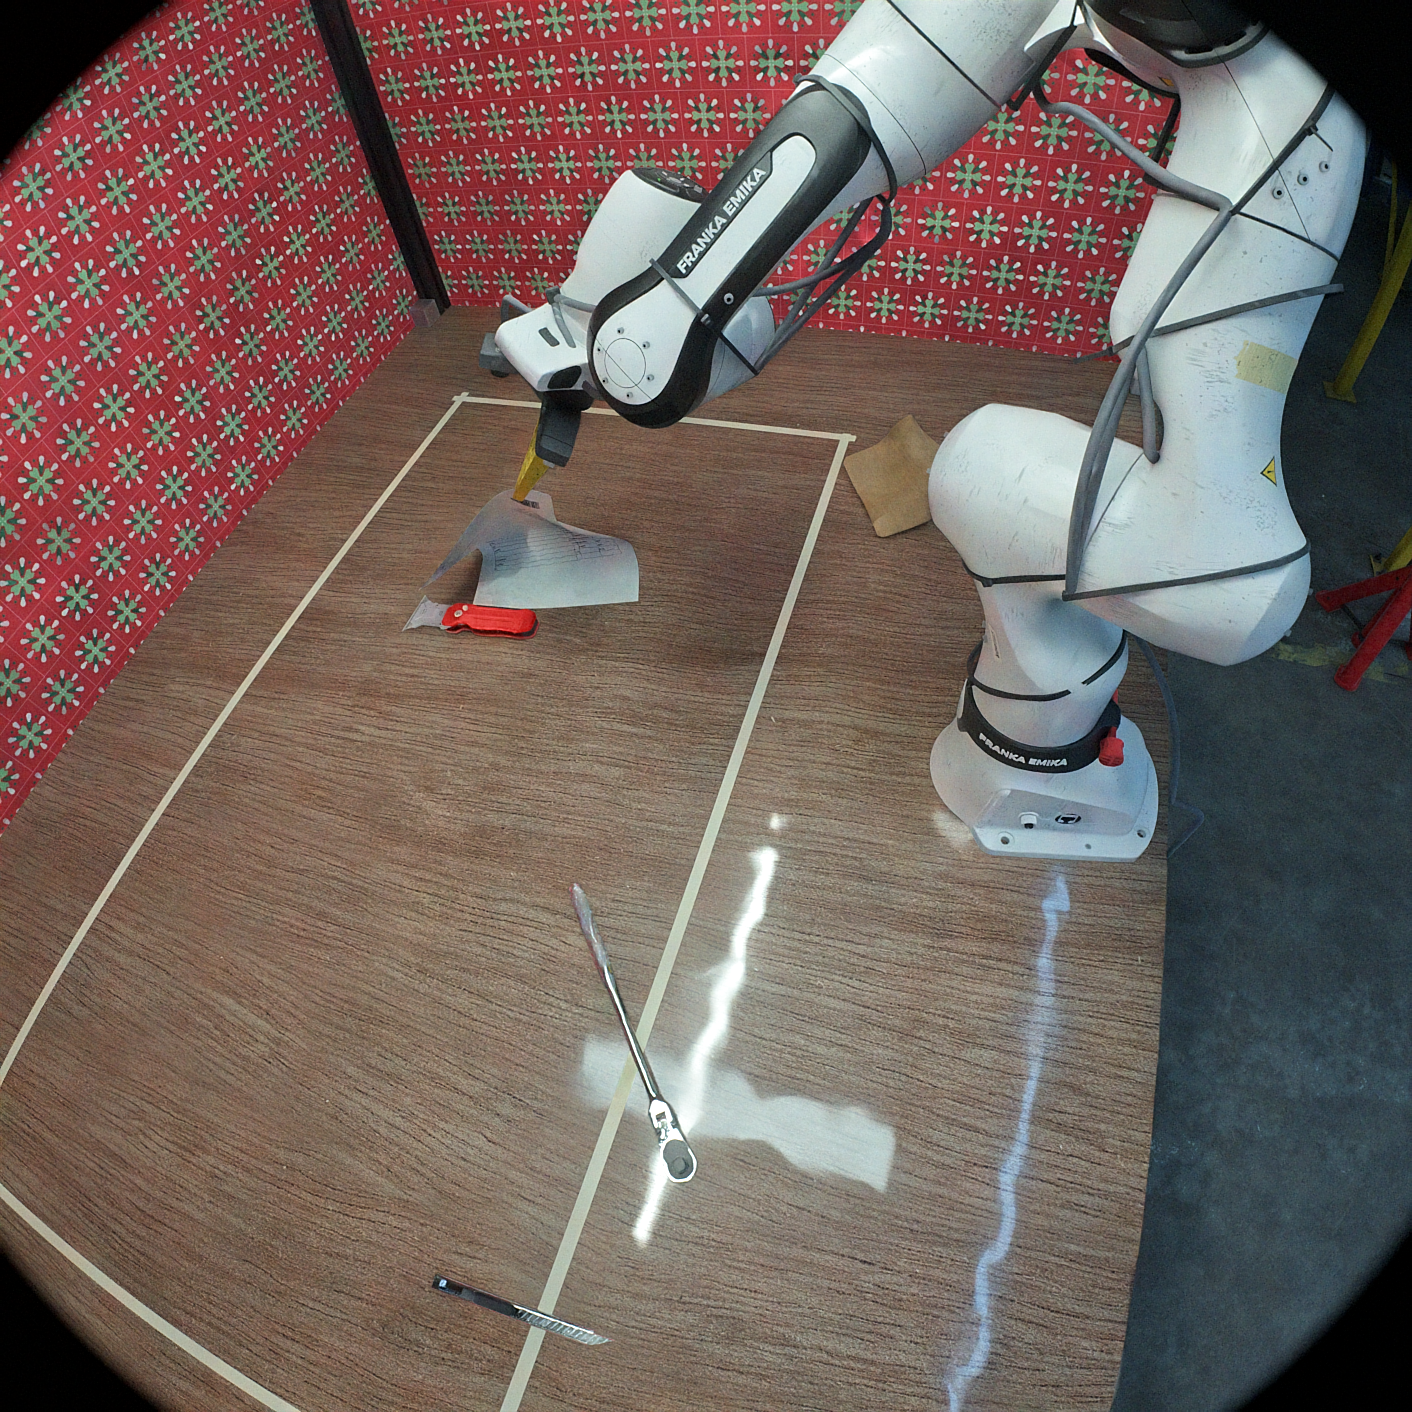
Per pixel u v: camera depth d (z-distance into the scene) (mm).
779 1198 587
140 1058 694
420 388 1281
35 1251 588
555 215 1222
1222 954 1359
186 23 799
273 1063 683
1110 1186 561
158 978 740
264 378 1116
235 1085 674
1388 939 1322
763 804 781
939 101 421
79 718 945
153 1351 542
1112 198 941
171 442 992
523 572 1001
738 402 1157
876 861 735
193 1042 700
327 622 993
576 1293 561
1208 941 1375
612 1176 608
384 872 783
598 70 1009
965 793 724
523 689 896
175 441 997
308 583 1040
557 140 1114
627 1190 601
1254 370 381
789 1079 636
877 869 730
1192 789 1548
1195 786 1551
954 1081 620
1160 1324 1050
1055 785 662
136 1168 635
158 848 827
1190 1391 980
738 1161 605
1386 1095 1172
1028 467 472
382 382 1308
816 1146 605
